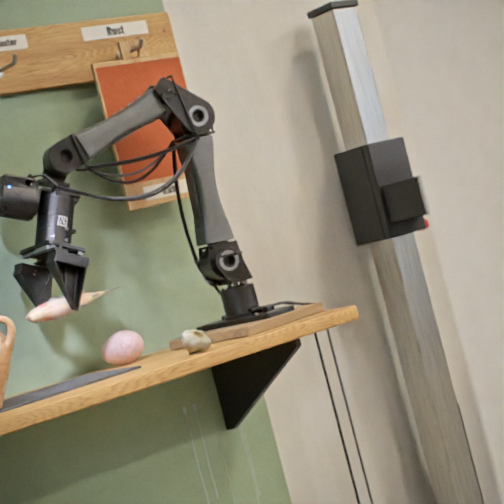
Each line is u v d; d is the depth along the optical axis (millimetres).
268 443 2612
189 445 2499
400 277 2742
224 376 2527
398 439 2822
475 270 452
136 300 2477
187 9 2653
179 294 2537
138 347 2339
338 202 2821
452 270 460
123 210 2489
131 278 2477
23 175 2372
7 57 2369
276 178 2727
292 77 2795
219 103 2667
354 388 2769
